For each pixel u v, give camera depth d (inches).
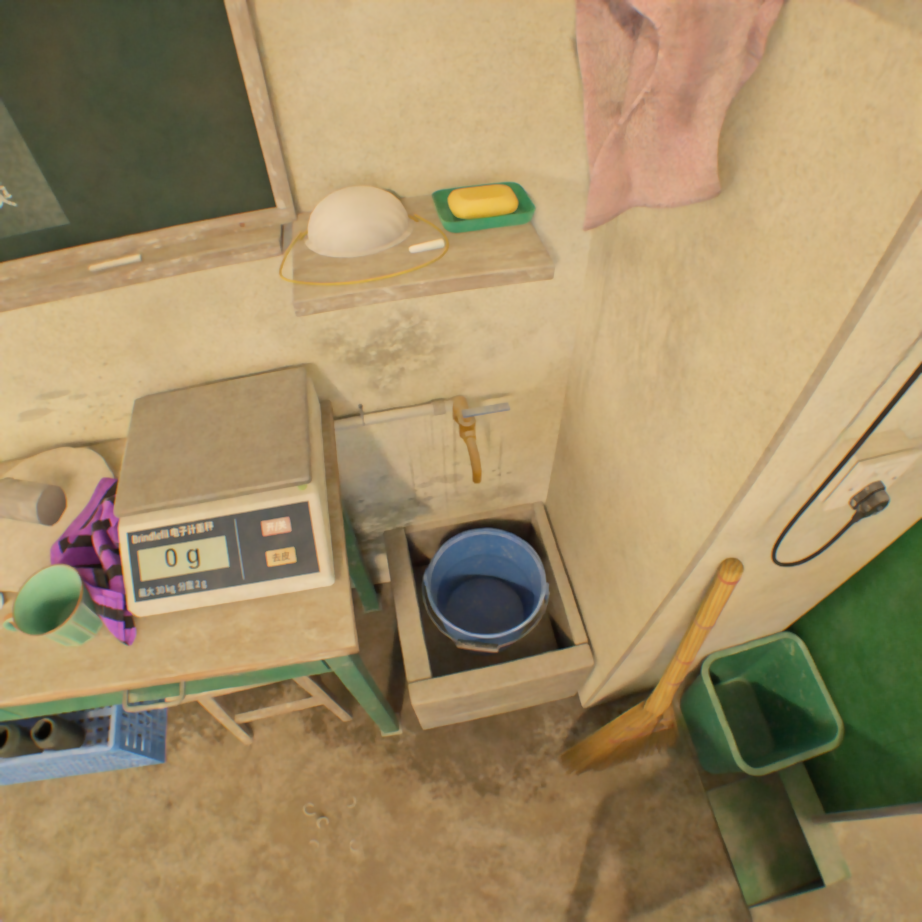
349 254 25.66
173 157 23.93
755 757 52.19
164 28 19.77
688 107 17.22
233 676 32.94
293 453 31.00
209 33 20.34
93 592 28.11
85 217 24.96
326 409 38.87
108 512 30.40
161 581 28.96
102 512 31.42
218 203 26.30
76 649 28.55
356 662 36.08
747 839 47.82
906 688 37.37
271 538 29.96
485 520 56.78
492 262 25.27
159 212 25.83
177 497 29.29
